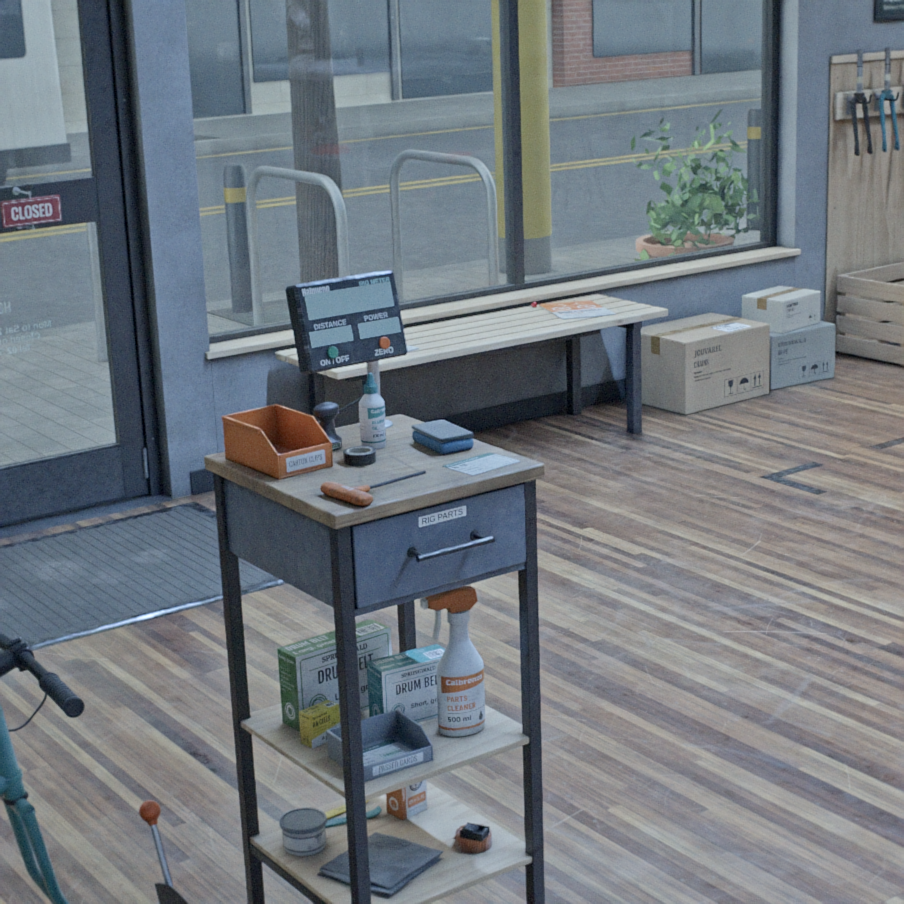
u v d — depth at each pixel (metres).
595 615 4.547
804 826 3.416
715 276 6.889
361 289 2.916
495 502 2.739
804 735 3.811
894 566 4.819
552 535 5.181
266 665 4.300
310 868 2.951
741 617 4.496
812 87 6.985
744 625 4.442
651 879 3.244
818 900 3.148
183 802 3.609
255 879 3.092
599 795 3.576
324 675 2.952
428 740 2.825
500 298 6.314
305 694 2.935
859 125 7.181
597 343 6.600
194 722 3.990
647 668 4.200
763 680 4.106
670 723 3.897
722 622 4.468
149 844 3.439
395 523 2.632
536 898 2.988
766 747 3.761
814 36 6.931
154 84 5.317
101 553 5.152
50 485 5.480
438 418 6.224
